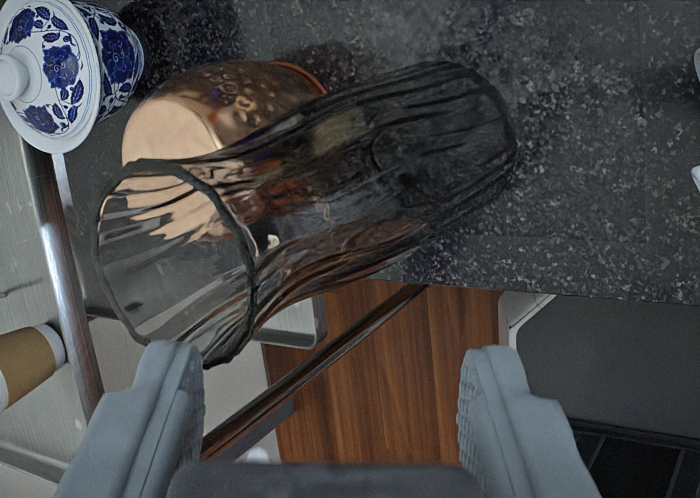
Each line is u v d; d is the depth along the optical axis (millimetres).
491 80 378
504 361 162
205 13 454
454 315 1492
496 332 1456
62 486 122
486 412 146
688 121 335
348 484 76
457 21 377
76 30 424
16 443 791
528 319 1133
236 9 442
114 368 1333
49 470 749
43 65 426
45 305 681
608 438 1098
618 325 1062
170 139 372
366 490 75
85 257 1188
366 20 402
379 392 1644
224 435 805
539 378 1152
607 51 344
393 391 1624
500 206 396
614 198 364
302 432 1799
